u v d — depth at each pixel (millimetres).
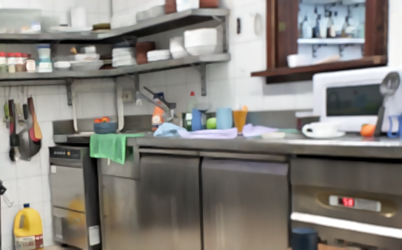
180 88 3550
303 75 2728
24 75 3481
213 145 2529
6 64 3475
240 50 3079
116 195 3349
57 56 3913
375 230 1933
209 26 3264
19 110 3729
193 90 3445
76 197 3616
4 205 3783
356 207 1993
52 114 3928
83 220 3584
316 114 2345
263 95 2975
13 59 3493
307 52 5357
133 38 3903
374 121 2129
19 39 3745
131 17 3580
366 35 2466
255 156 2335
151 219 3047
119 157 3209
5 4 3675
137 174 3119
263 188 2327
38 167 3901
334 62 2491
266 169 2308
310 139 2154
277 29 2863
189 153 2696
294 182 2188
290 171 2198
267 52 2897
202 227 2713
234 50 3117
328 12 5470
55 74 3599
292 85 2810
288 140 2177
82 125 4052
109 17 4122
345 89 2226
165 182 2898
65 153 3662
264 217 2341
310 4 5319
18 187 3829
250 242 2427
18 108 3734
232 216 2503
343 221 2045
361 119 2178
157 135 3002
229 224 2525
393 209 1887
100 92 4131
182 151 2740
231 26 3117
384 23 2366
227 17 3129
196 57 3047
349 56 5705
